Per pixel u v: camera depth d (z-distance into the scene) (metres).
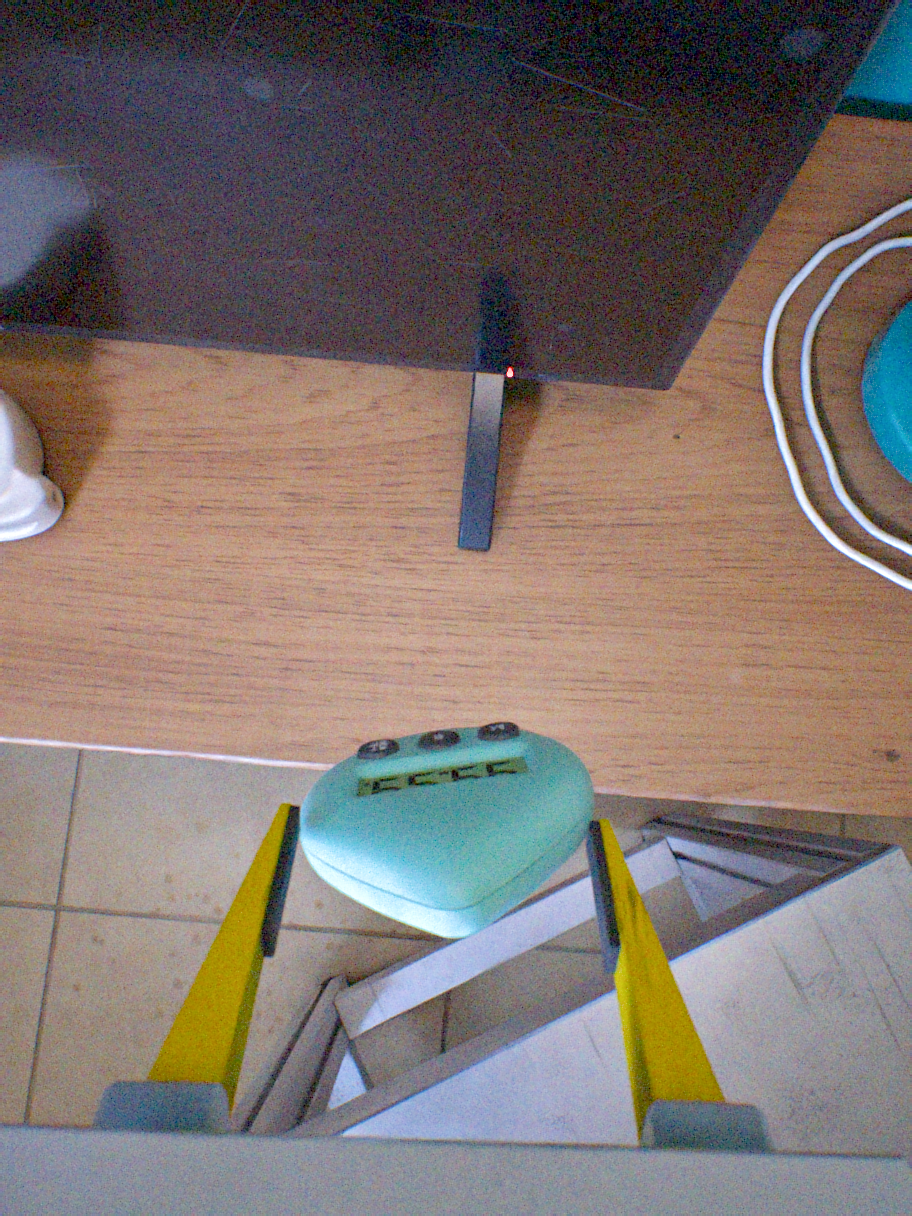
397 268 0.411
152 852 1.010
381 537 0.545
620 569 0.547
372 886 0.177
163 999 0.986
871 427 0.557
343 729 0.526
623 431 0.561
